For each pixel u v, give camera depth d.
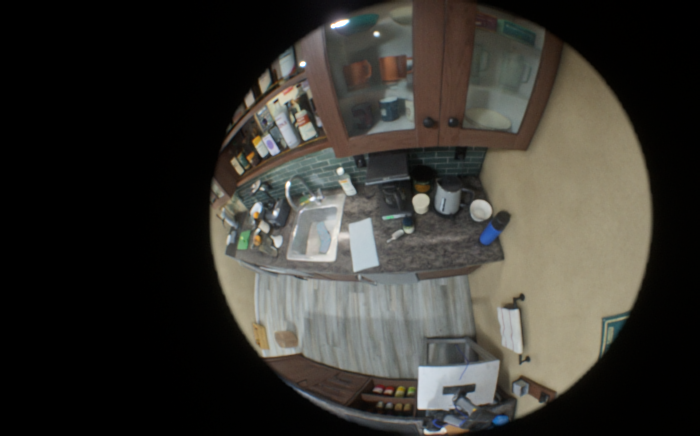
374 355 1.167
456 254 0.857
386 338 1.290
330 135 0.408
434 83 0.324
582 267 0.307
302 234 0.969
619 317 0.103
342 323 1.320
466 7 0.097
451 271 1.288
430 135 0.482
